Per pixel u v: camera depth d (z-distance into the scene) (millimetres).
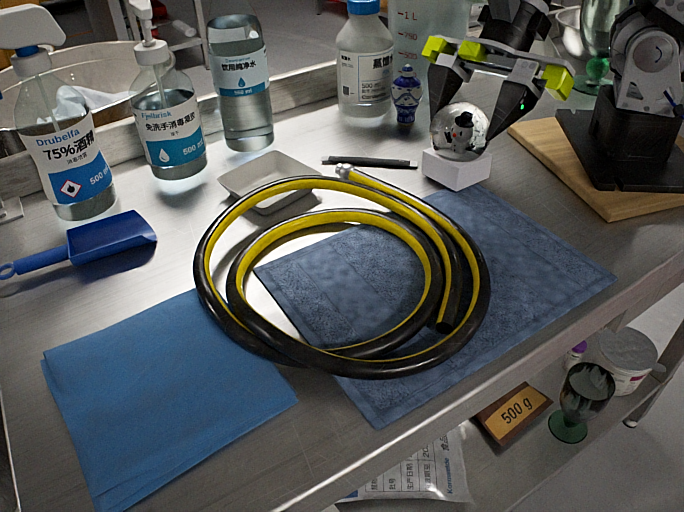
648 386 1059
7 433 346
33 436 344
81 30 3950
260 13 3957
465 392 363
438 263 442
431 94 549
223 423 343
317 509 333
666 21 451
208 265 428
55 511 303
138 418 347
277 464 327
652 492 1075
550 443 976
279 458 330
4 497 1054
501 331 399
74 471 324
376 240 487
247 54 544
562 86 473
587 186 529
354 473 330
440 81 539
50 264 468
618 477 1108
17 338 414
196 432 339
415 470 897
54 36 442
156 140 545
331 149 626
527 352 387
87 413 348
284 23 3713
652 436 1178
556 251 467
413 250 475
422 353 368
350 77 645
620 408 1024
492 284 438
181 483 318
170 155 557
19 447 337
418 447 364
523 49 502
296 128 671
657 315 1468
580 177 543
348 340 398
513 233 488
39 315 433
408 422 347
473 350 386
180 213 539
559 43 904
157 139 544
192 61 3191
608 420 1005
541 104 708
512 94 482
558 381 1084
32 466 326
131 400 358
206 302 394
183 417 347
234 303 398
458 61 536
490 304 421
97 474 316
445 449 947
